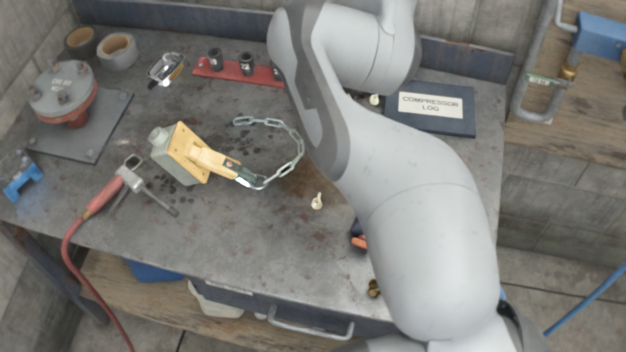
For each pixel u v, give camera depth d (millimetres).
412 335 423
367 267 1024
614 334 1787
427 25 1250
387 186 456
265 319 1609
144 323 1893
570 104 1292
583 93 1246
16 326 1487
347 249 1046
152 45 1386
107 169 1167
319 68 534
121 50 1383
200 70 1312
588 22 979
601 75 1178
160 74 1294
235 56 1345
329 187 1124
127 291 1665
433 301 393
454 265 397
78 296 1654
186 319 1612
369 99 1252
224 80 1300
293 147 1182
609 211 1648
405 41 612
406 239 420
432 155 464
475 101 1243
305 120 533
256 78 1289
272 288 1007
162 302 1644
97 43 1368
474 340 423
